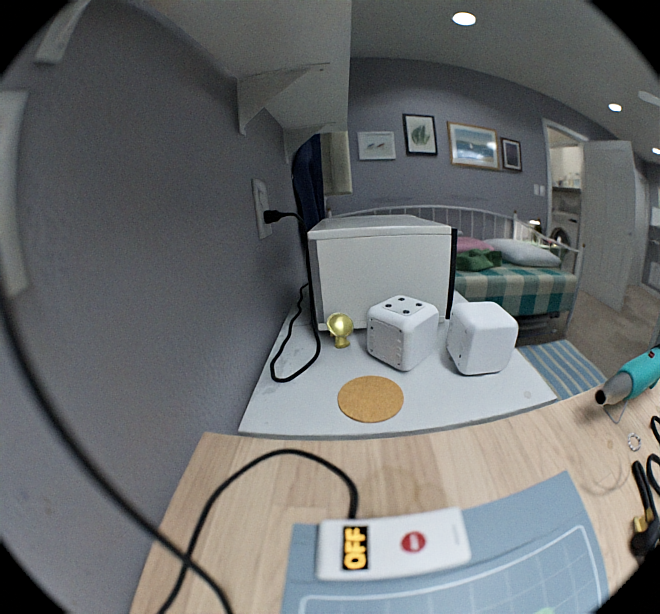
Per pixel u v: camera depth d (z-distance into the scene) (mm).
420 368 364
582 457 111
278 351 434
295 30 165
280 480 162
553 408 173
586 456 109
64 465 62
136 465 121
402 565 83
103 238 117
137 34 68
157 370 171
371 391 326
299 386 355
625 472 66
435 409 284
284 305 607
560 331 1490
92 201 102
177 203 201
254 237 418
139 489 115
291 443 196
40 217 63
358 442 193
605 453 98
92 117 77
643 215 1566
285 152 605
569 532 60
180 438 183
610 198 1356
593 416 140
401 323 331
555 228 2662
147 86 116
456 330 343
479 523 102
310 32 172
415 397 310
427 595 65
